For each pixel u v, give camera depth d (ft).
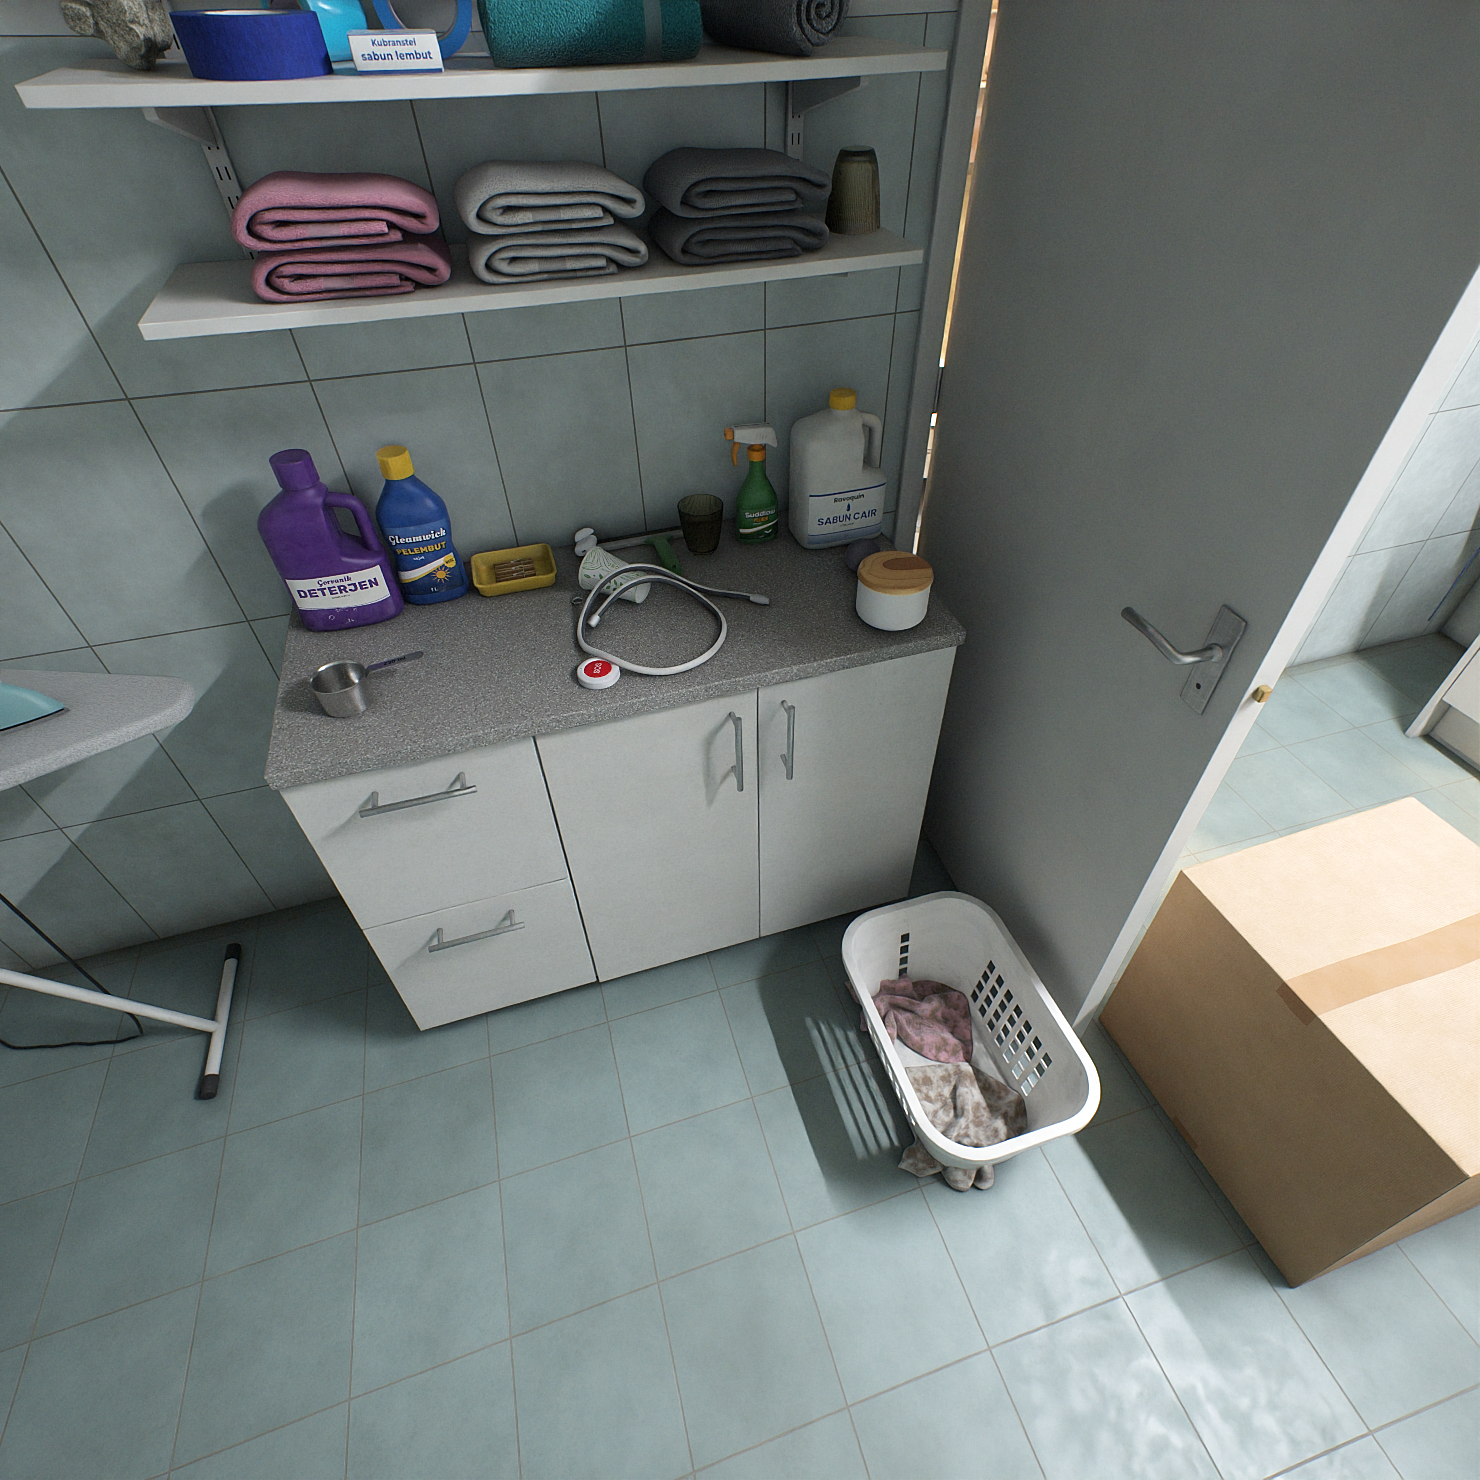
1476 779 7.485
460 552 5.129
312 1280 4.804
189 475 4.417
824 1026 5.847
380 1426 4.336
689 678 4.304
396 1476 4.199
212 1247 4.940
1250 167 2.947
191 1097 5.581
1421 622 8.843
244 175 3.713
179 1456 4.284
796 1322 4.608
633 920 5.501
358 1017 5.965
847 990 6.047
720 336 4.748
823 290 4.754
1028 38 3.946
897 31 4.079
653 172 3.761
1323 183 2.710
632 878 5.207
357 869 4.454
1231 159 3.014
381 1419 4.356
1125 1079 5.554
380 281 3.402
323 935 6.471
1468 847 4.791
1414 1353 4.509
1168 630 3.747
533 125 3.889
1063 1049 4.949
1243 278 3.048
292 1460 4.255
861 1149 5.250
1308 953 4.304
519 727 4.078
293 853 6.314
